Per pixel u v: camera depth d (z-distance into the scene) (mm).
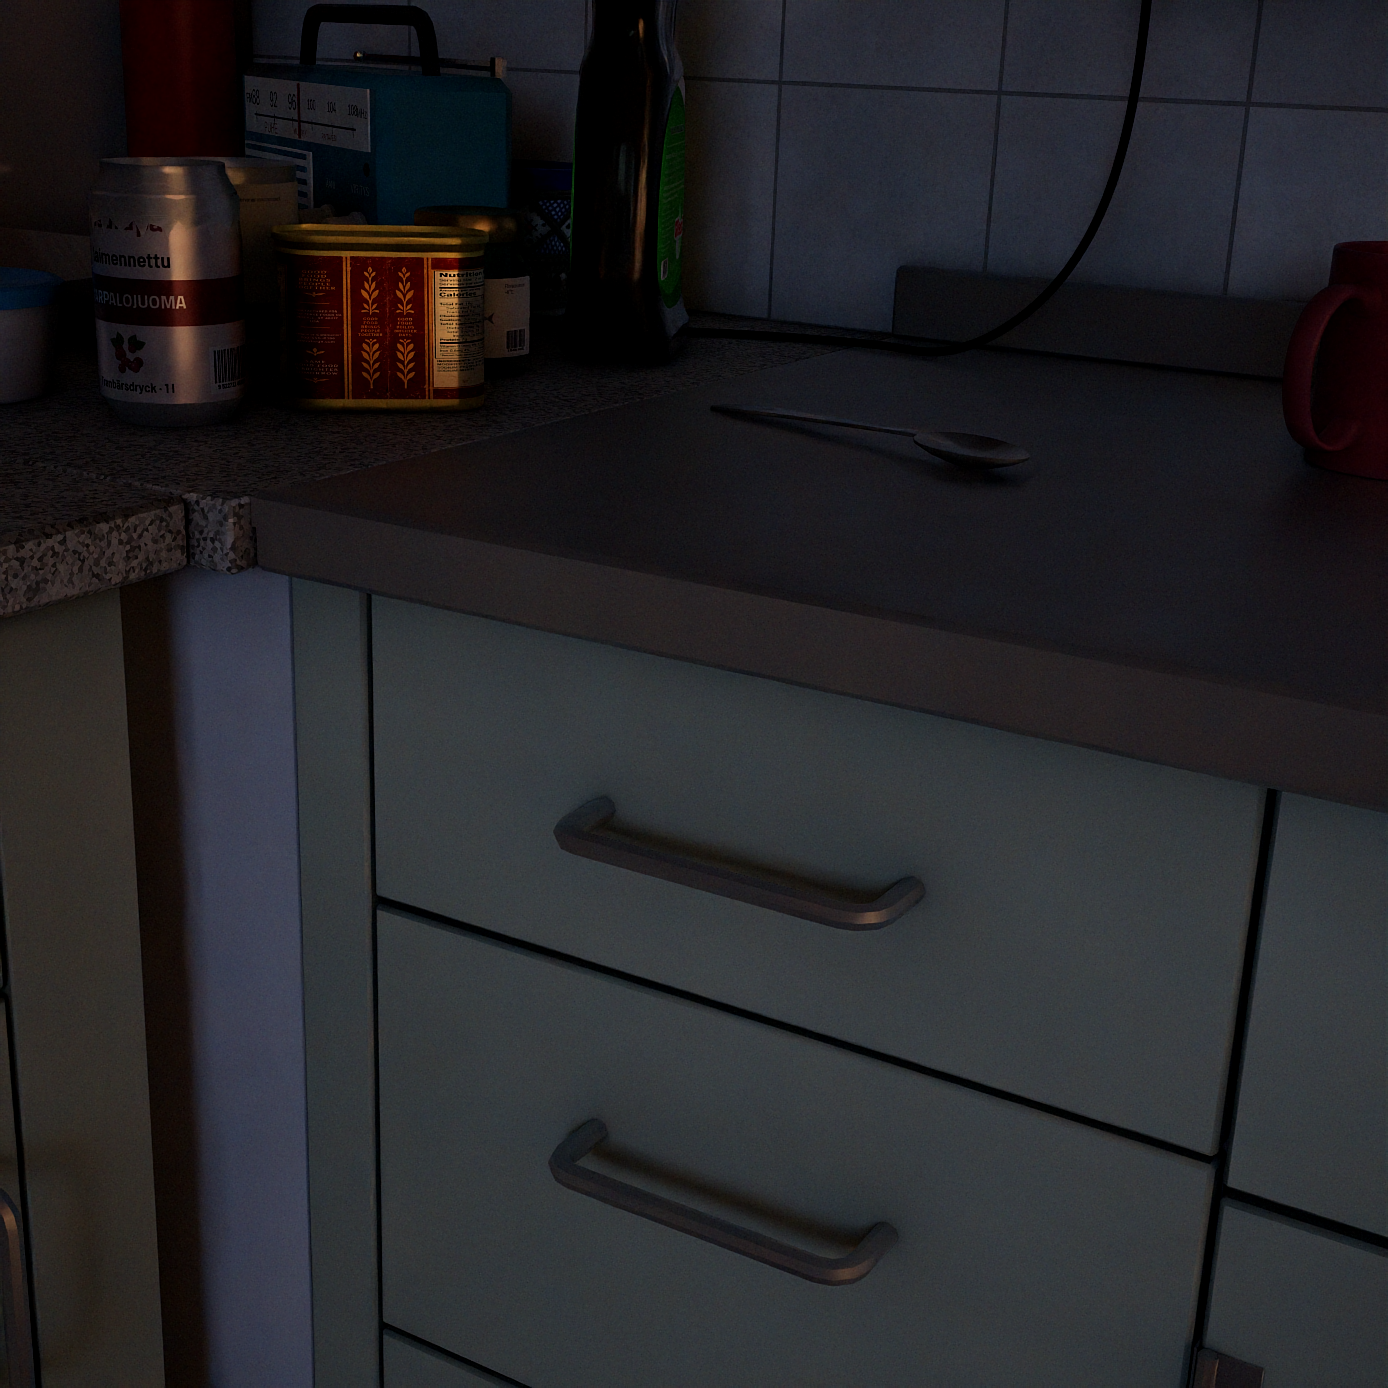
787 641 658
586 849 703
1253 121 1109
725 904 725
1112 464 888
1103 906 645
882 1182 720
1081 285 1172
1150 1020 646
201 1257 944
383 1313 883
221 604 824
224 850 862
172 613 841
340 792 813
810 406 1002
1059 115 1165
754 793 705
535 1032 791
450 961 806
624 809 738
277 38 1452
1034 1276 696
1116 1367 688
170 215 859
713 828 719
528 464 845
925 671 633
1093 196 1167
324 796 819
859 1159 723
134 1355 871
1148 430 970
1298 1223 639
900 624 634
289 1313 921
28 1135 789
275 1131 893
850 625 643
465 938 798
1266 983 622
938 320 1223
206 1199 931
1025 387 1081
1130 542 748
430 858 797
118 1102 830
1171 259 1152
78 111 1460
